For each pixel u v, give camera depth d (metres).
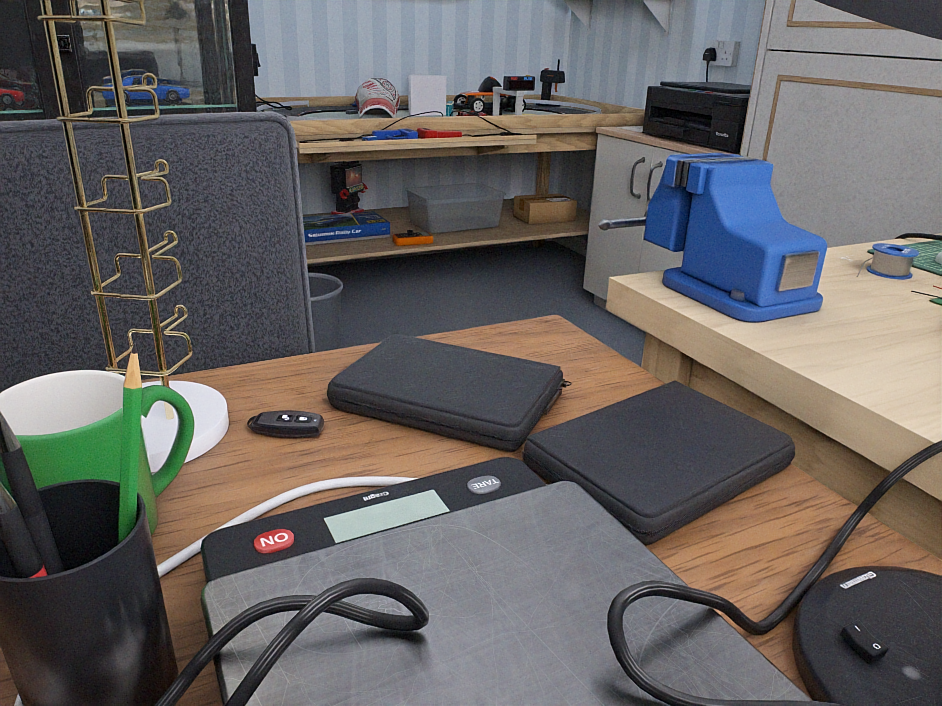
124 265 0.737
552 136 2.712
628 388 0.642
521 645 0.311
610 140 2.622
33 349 0.712
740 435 0.520
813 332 0.620
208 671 0.346
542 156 3.547
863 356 0.575
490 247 3.723
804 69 1.876
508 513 0.397
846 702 0.320
